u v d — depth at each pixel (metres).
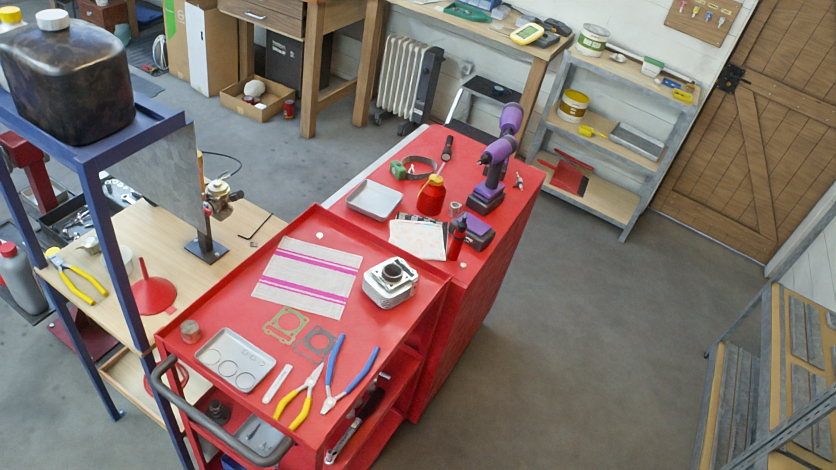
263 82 3.498
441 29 3.244
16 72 0.760
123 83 0.831
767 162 2.773
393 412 1.850
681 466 2.011
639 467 1.983
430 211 1.526
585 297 2.630
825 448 1.505
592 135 2.829
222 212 1.295
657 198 3.235
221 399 1.387
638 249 2.994
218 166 2.875
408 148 1.779
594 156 3.217
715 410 2.083
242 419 1.358
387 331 1.208
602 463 1.975
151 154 1.066
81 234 1.586
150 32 3.974
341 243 1.385
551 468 1.930
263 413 0.980
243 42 3.304
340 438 1.372
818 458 1.482
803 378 1.710
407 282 1.258
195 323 1.085
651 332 2.532
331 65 3.828
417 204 1.545
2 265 1.209
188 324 1.080
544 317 2.485
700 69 2.612
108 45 0.792
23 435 1.643
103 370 1.565
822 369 1.759
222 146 3.013
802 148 2.632
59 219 1.607
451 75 3.399
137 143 0.835
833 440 1.541
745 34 2.468
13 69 0.760
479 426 2.015
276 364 1.093
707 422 2.043
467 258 1.442
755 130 2.700
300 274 1.282
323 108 3.204
